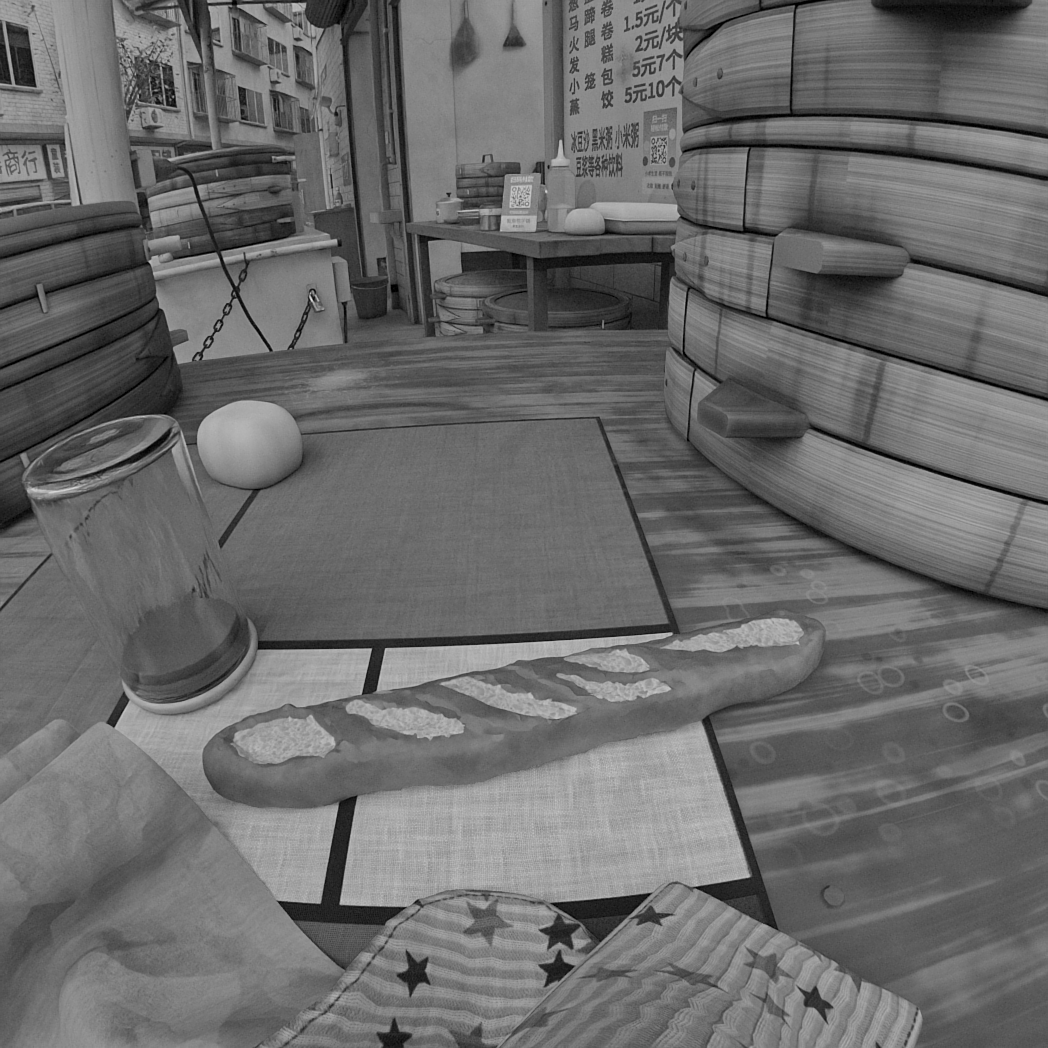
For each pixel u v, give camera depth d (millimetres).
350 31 3805
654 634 258
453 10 2809
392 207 3826
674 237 1059
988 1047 102
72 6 675
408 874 163
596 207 1090
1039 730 194
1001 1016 108
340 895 155
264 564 306
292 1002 111
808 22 207
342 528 337
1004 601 266
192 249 1586
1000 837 158
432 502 362
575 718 190
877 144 208
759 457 336
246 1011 107
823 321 267
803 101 229
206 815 175
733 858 165
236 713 216
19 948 105
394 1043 108
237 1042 89
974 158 181
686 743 207
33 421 344
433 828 178
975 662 232
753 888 156
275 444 373
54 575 294
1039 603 245
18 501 344
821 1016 99
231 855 161
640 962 105
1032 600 246
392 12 2714
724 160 289
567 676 203
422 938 132
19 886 105
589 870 165
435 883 161
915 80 183
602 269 1632
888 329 240
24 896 106
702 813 181
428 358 645
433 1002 121
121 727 204
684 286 388
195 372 664
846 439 288
